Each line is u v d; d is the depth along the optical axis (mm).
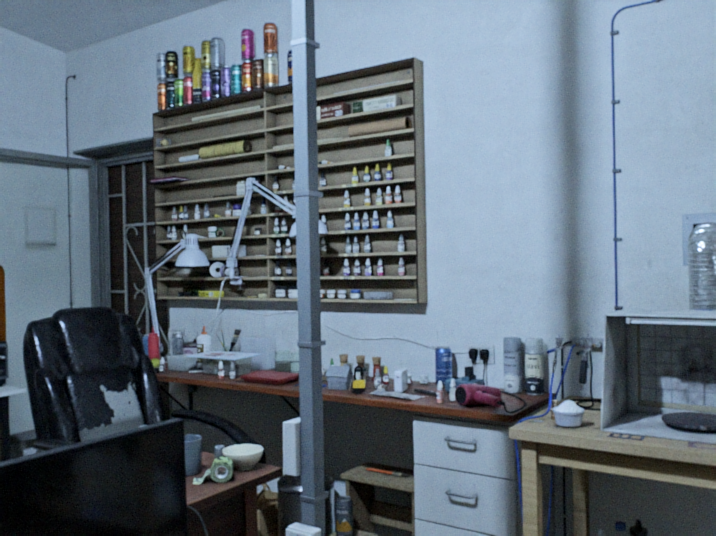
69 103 4218
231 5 3431
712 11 2224
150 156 4084
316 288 1597
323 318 3142
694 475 1771
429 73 2810
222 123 3475
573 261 2493
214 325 3542
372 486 2921
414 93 2760
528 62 2574
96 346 2836
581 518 2404
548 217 2542
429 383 2793
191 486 1723
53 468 1092
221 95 3378
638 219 2364
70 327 2783
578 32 2467
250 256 3291
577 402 2335
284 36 3241
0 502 1021
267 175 3219
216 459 1777
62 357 2738
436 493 2390
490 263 2675
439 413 2330
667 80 2304
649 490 2361
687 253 2160
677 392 2124
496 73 2646
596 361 2453
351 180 3033
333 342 3113
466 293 2735
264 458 2714
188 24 3609
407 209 2875
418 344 2864
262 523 3030
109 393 2815
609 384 2029
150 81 3788
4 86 3912
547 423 2065
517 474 2241
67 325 2778
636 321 1968
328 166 3019
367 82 2976
